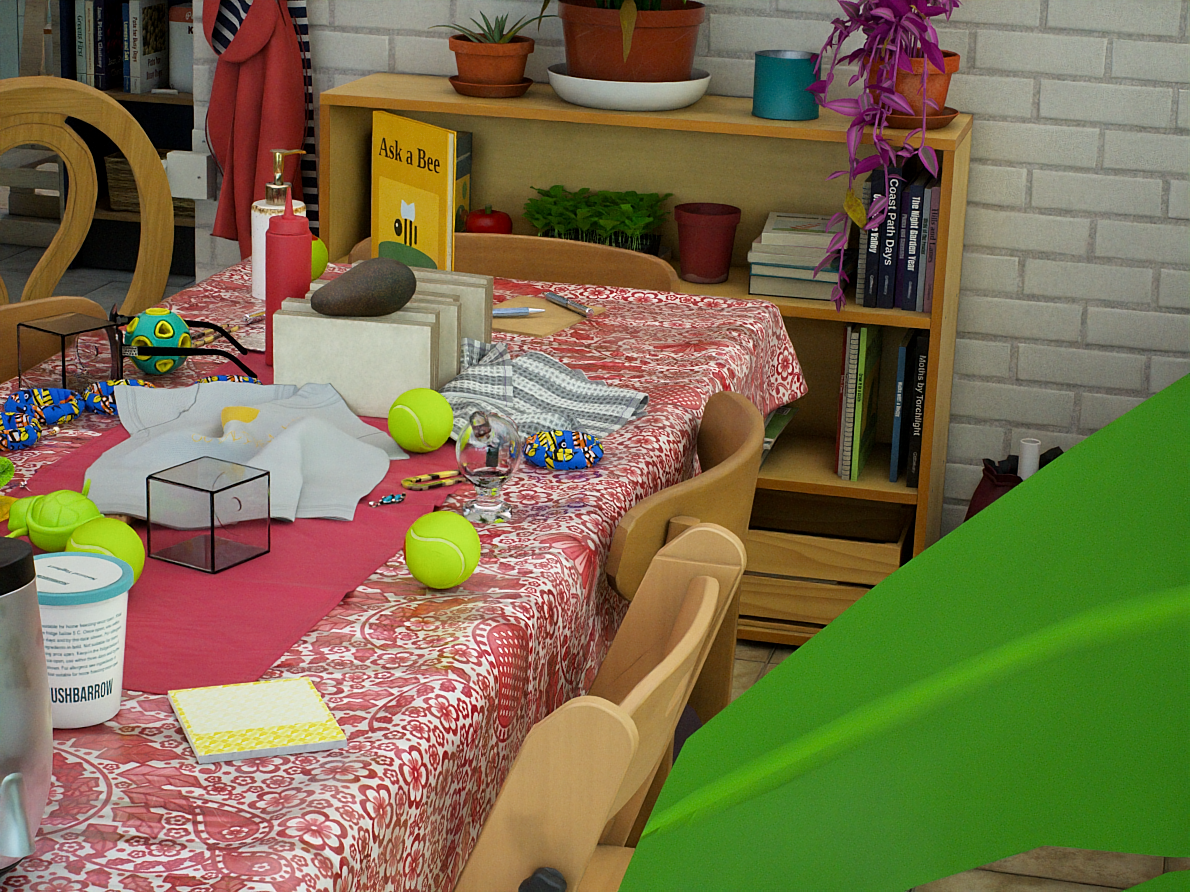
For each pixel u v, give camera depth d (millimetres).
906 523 4078
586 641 2236
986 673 380
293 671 1888
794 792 372
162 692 1835
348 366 2579
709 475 2303
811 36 4043
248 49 4144
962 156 3884
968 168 4018
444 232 3058
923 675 371
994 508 356
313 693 1824
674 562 2144
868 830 391
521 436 2509
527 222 4243
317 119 4293
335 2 4227
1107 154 3975
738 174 4129
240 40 4154
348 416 2568
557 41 4151
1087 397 4093
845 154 4075
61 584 1744
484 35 4075
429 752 1775
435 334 2612
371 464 2403
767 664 3998
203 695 1811
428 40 4204
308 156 4265
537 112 3891
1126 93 3941
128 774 1692
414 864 1772
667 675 1849
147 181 3392
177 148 6750
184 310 3036
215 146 4304
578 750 1749
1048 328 4077
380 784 1689
